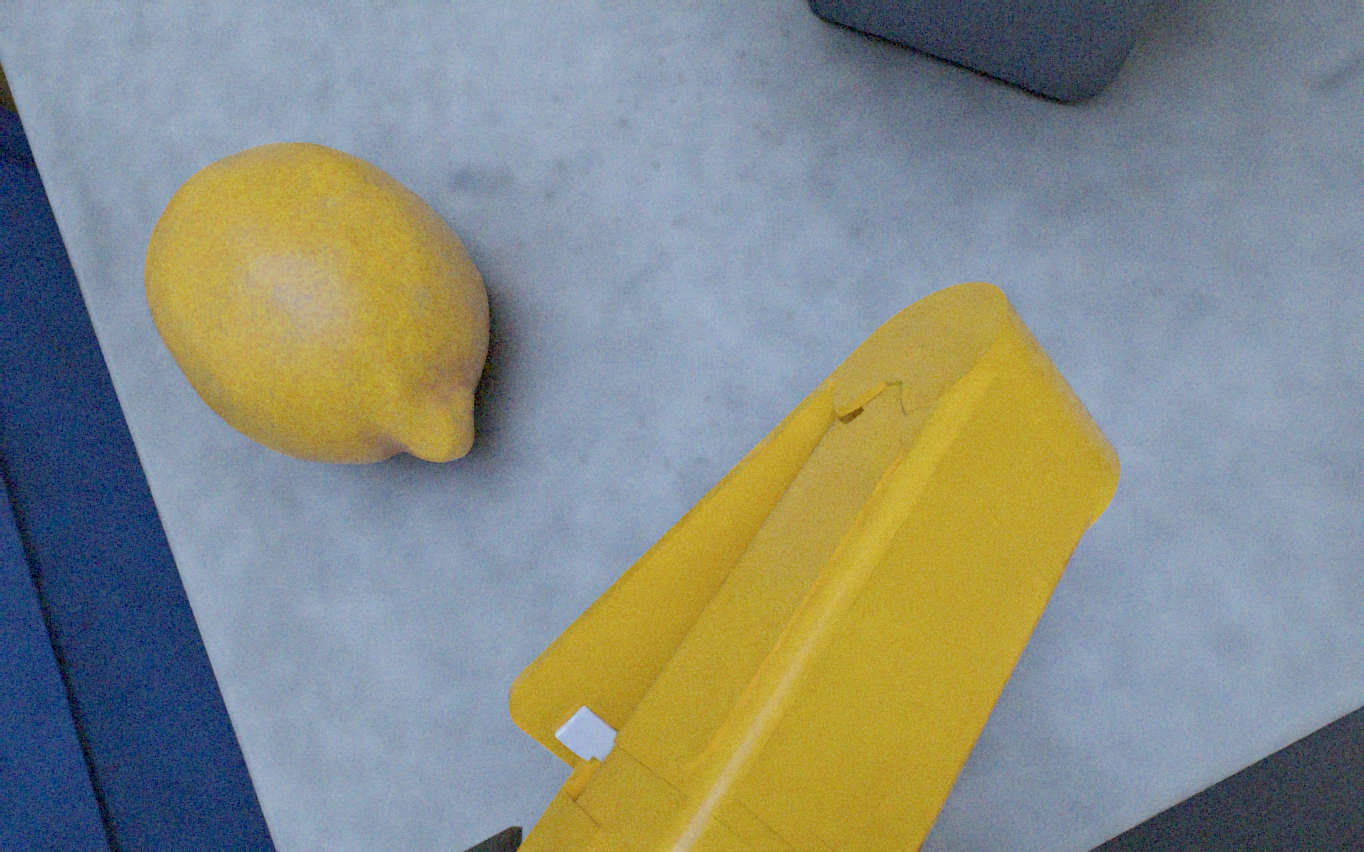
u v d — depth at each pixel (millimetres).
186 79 296
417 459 243
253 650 244
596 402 232
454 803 220
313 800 230
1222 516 187
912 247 217
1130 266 203
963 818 189
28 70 319
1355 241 191
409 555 237
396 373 190
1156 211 204
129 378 276
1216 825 681
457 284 203
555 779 214
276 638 243
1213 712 181
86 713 935
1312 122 198
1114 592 190
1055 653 191
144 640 1058
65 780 863
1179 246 201
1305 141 198
